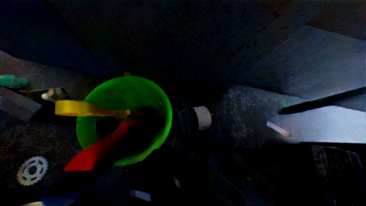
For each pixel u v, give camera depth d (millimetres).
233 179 324
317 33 220
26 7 182
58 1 163
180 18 155
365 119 456
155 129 344
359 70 282
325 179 208
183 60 234
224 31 161
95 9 164
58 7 172
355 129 434
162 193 87
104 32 202
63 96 331
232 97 418
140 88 259
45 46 275
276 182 331
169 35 183
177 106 380
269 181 327
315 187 315
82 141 179
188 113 290
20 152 287
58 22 199
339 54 252
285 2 120
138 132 318
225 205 57
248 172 102
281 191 329
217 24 154
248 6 129
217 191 86
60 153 297
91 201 272
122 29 189
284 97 446
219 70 244
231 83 278
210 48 193
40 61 358
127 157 183
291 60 290
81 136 181
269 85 406
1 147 286
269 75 357
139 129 324
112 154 155
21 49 309
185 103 387
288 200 323
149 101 323
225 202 59
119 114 188
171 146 159
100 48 245
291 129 401
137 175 107
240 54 194
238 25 150
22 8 185
